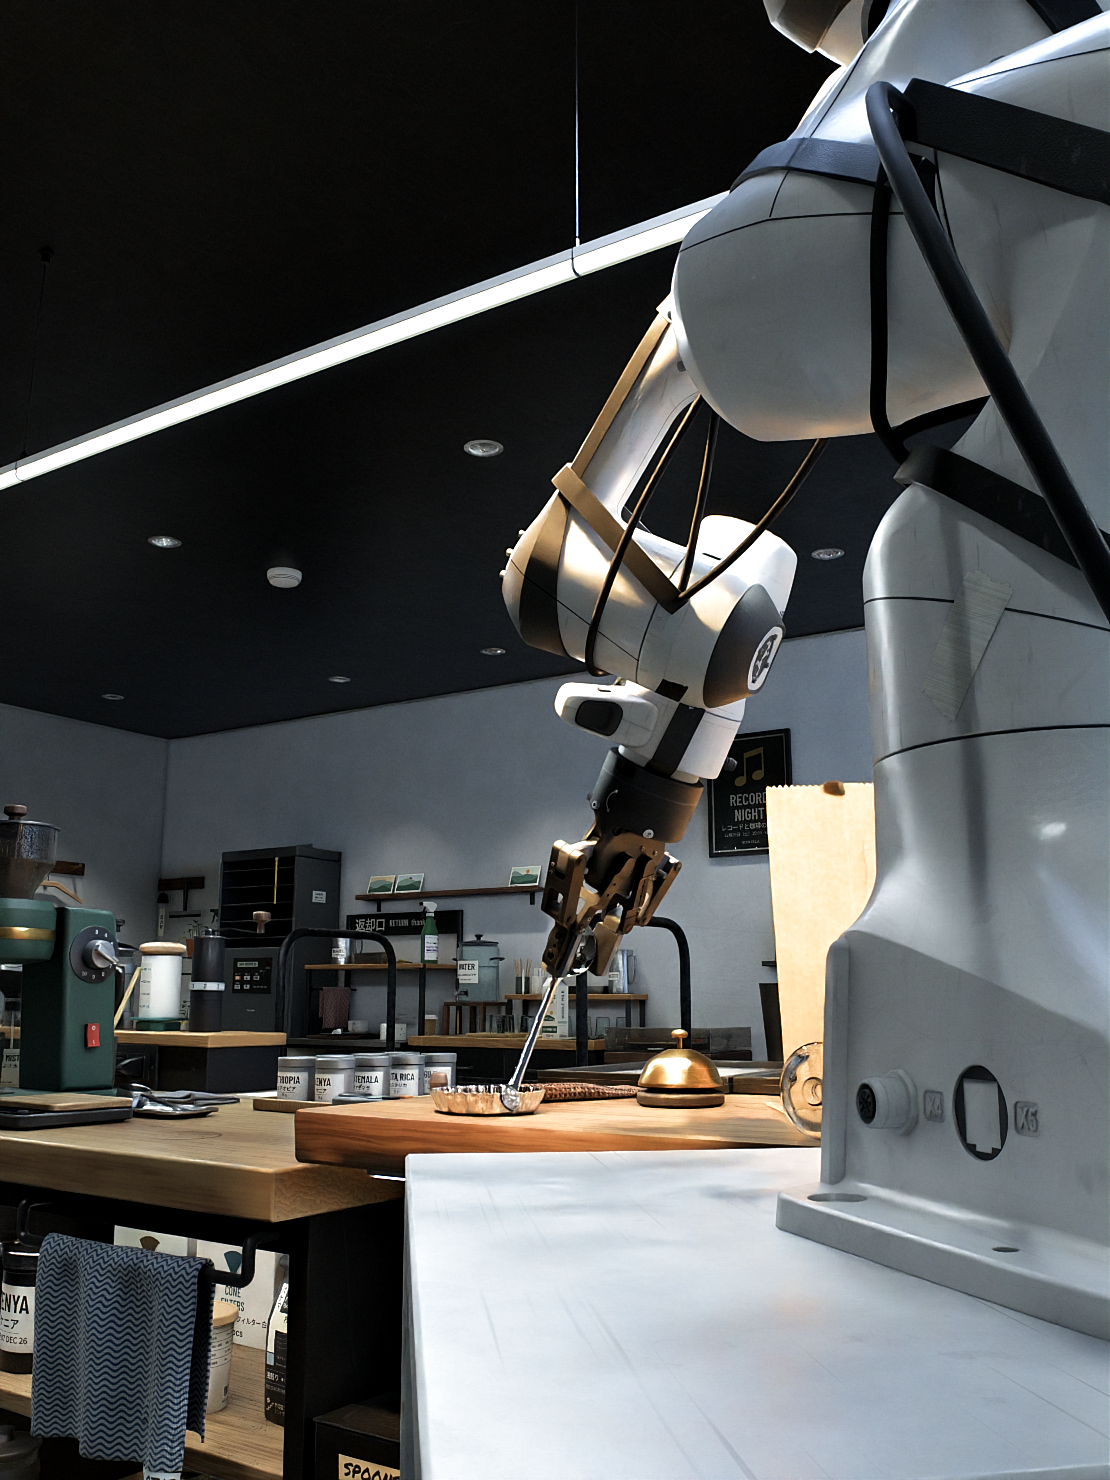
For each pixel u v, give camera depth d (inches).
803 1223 13.65
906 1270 11.75
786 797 43.32
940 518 14.95
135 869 252.03
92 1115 55.50
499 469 128.59
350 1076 63.02
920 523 15.18
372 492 134.43
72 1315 46.61
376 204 85.17
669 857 38.55
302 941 218.95
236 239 89.05
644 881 37.13
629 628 31.18
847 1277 11.61
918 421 16.86
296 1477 41.37
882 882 15.25
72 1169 47.57
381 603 172.26
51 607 173.72
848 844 42.56
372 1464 39.55
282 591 167.14
